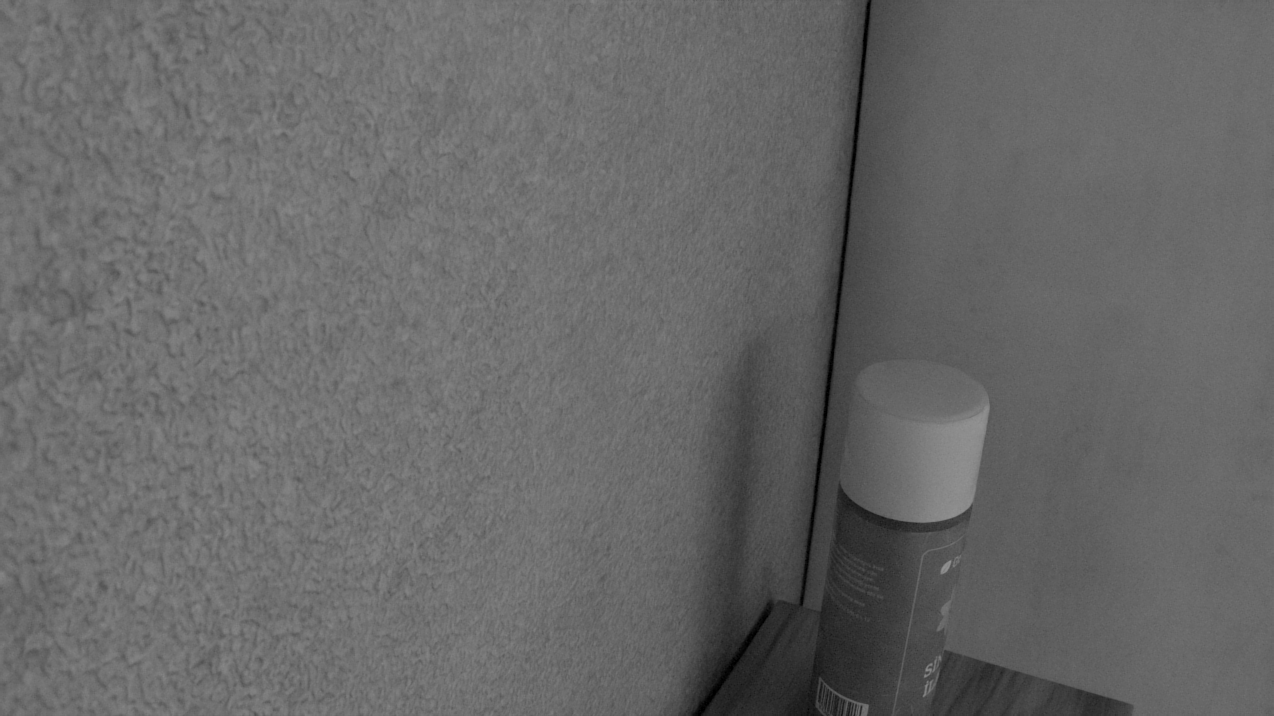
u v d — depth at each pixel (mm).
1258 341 592
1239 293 589
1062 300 632
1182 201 586
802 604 785
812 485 737
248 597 287
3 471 215
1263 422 605
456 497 365
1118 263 612
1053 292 633
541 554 425
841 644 570
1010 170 620
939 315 666
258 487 282
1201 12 550
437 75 310
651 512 510
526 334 382
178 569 263
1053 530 681
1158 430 633
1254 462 615
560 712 472
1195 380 614
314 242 282
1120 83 580
